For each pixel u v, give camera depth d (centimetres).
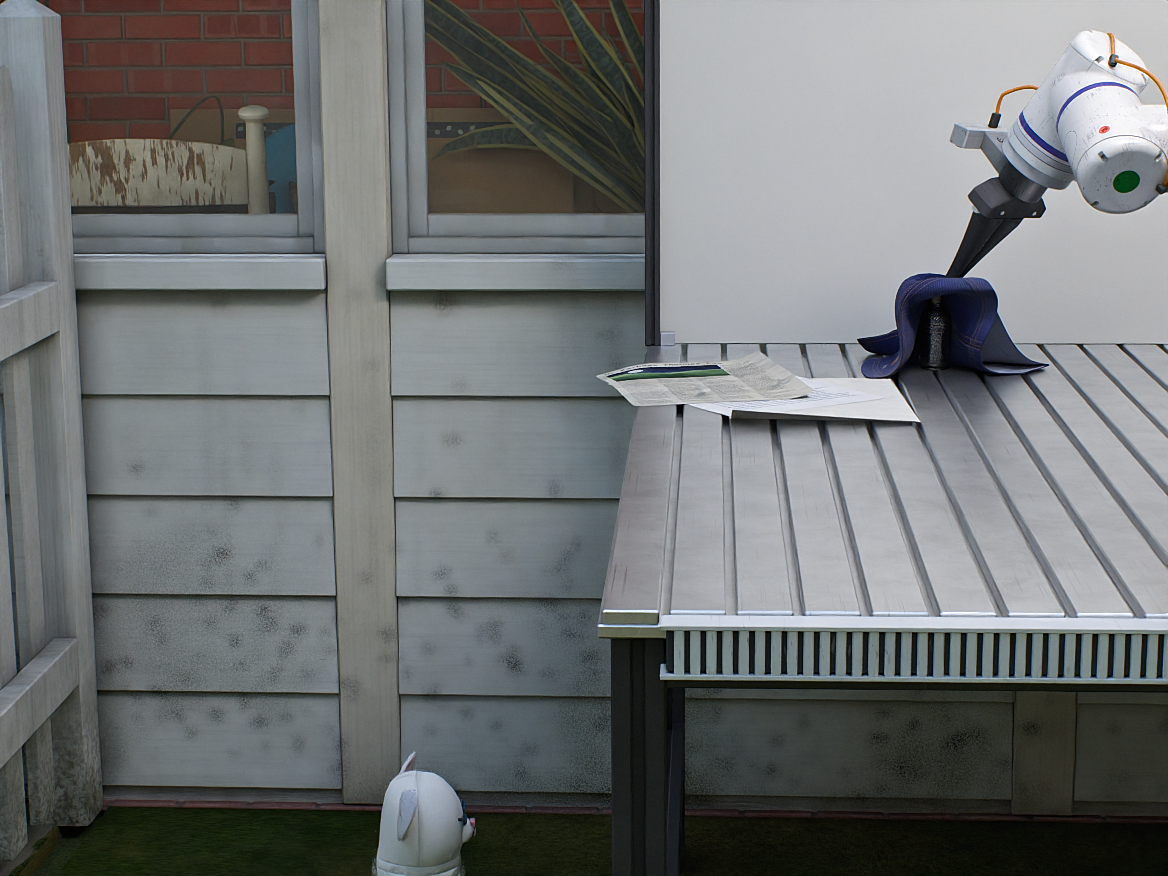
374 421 327.7
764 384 272.5
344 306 324.6
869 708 332.3
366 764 338.5
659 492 217.3
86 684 330.8
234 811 338.8
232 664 336.9
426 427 327.9
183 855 322.0
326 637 335.3
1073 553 193.3
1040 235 298.6
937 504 211.5
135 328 327.8
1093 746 330.9
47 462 321.3
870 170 298.1
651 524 204.7
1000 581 184.7
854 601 179.2
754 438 242.1
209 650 336.8
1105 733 330.5
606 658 332.9
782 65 296.0
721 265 301.7
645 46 294.5
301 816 336.6
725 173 299.2
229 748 339.8
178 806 340.8
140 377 328.8
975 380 275.2
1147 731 330.0
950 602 178.7
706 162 299.1
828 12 294.3
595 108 558.2
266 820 335.1
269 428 329.5
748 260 301.4
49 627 326.3
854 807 335.8
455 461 328.4
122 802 342.1
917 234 299.5
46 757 323.6
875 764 333.5
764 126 297.7
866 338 292.4
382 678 335.6
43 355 318.2
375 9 315.7
